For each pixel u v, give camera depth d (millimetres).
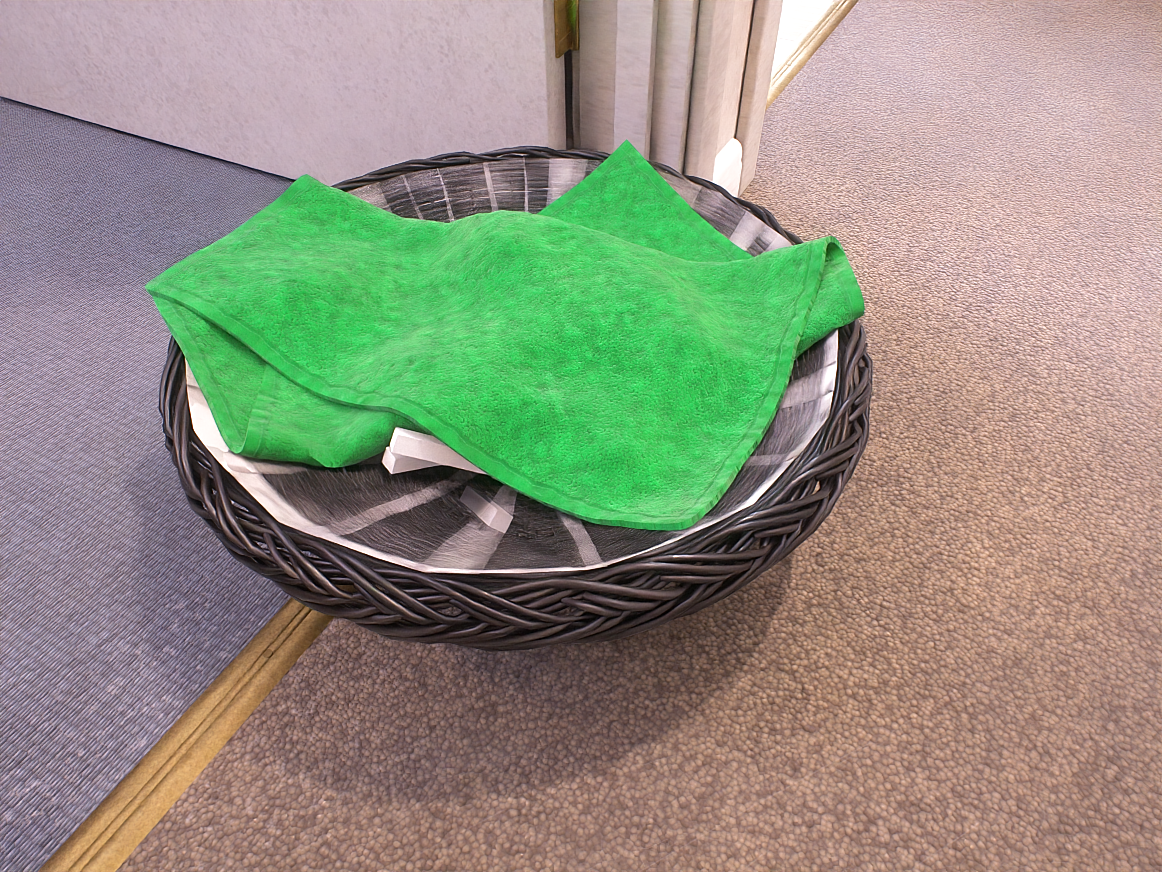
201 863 447
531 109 725
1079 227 857
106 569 577
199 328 514
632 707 503
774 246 607
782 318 538
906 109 1044
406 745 488
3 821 464
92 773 481
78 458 648
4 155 976
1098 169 935
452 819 460
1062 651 528
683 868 442
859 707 502
